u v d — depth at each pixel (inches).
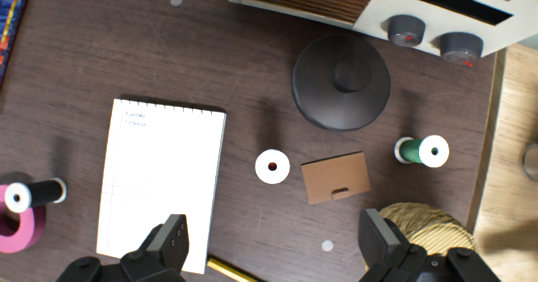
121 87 11.63
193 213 11.10
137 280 3.54
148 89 11.63
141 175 11.15
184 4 11.80
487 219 16.13
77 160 11.48
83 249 11.31
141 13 11.78
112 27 11.74
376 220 5.44
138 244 11.03
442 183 11.52
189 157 11.19
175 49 11.71
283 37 11.75
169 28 11.75
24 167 11.45
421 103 11.66
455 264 3.89
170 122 11.25
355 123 10.14
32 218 10.69
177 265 5.30
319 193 11.39
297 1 10.39
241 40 11.74
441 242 8.40
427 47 11.13
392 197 11.48
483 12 7.70
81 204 11.40
